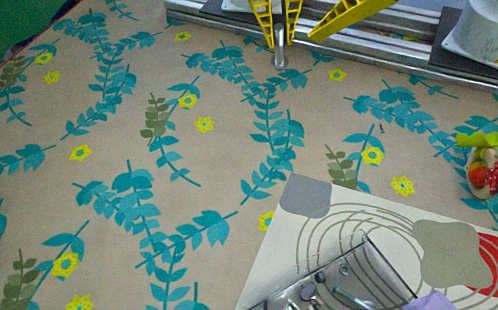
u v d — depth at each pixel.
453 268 0.492
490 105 0.660
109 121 0.667
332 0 0.794
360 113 0.659
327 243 0.518
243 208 0.556
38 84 0.729
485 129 0.629
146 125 0.658
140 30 0.821
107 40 0.804
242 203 0.561
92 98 0.702
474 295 0.472
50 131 0.657
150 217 0.552
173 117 0.667
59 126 0.663
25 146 0.639
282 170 0.594
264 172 0.593
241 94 0.696
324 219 0.540
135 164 0.610
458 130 0.630
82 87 0.720
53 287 0.496
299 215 0.545
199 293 0.486
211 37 0.799
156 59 0.762
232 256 0.513
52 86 0.725
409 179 0.577
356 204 0.552
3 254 0.525
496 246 0.508
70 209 0.564
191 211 0.556
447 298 0.471
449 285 0.480
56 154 0.627
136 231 0.540
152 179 0.592
